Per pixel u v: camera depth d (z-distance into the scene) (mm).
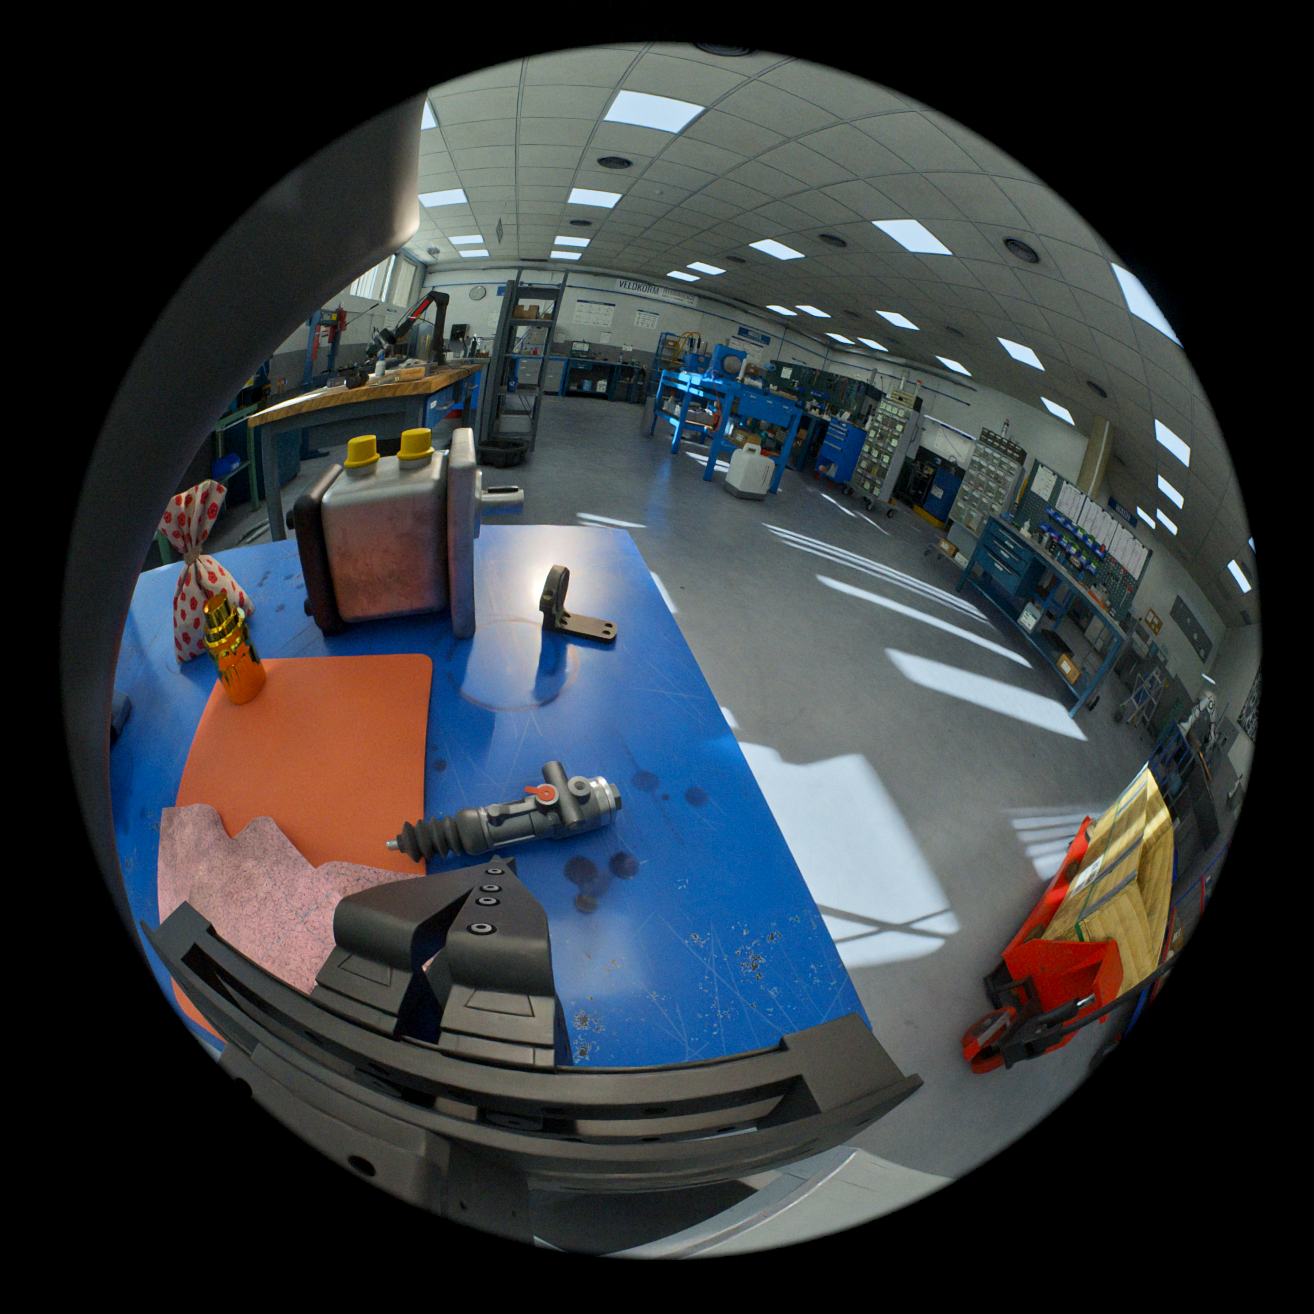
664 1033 115
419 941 53
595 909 158
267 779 139
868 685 1689
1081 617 5401
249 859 94
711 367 3433
